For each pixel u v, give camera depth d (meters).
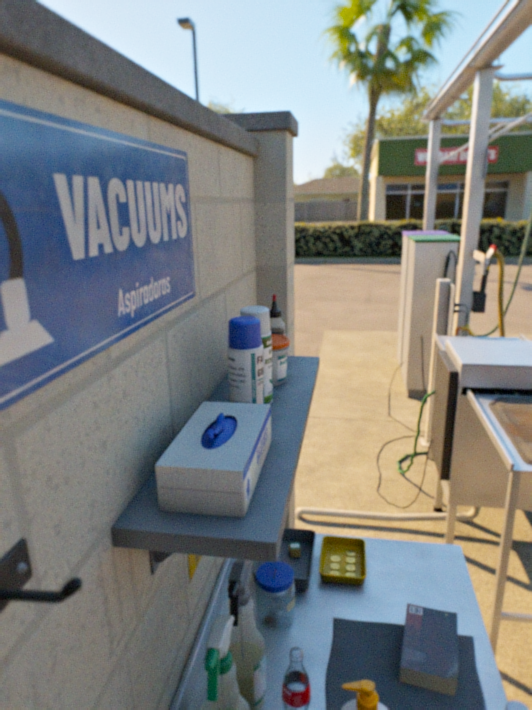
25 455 0.489
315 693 1.001
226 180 1.211
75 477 0.579
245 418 0.821
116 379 0.674
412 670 1.001
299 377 1.221
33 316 0.490
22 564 0.477
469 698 0.981
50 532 0.534
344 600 1.233
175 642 0.943
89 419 0.607
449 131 40.652
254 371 0.928
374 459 3.756
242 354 0.914
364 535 2.907
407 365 4.782
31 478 0.499
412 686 1.009
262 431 0.801
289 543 1.393
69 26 0.505
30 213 0.481
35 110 0.484
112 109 0.640
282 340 1.170
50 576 0.536
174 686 0.945
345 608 1.208
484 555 2.723
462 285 3.890
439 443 2.696
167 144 0.829
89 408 0.606
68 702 0.579
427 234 5.001
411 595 1.244
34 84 0.485
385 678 1.027
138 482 0.754
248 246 1.484
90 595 0.622
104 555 0.655
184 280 0.925
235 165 1.296
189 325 0.969
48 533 0.530
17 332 0.468
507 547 1.888
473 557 2.710
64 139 0.533
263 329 1.010
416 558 1.371
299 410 1.028
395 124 44.295
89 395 0.605
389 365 5.880
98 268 0.612
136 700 0.771
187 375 0.966
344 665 1.057
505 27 2.811
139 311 0.734
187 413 0.972
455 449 2.561
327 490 3.367
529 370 2.386
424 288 4.552
